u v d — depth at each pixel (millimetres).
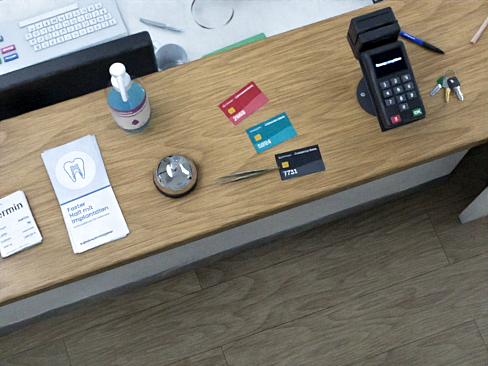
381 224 2608
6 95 1528
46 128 1548
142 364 2470
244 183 1516
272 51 1600
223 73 1585
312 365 2472
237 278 2552
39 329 2501
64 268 1466
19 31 1973
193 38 1985
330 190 1516
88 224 1484
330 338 2497
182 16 2004
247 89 1573
